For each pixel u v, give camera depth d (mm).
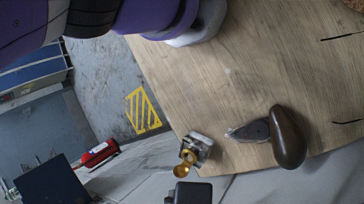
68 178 599
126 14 174
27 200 416
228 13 263
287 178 264
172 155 797
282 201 219
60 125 2546
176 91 384
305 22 194
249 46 264
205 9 238
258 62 263
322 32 182
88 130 2903
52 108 2529
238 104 309
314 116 227
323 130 221
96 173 1162
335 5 150
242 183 341
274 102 267
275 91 261
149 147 1212
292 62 229
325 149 224
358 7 114
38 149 2105
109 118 2395
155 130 1864
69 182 594
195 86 351
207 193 94
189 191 96
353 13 132
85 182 1023
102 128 2663
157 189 520
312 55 204
